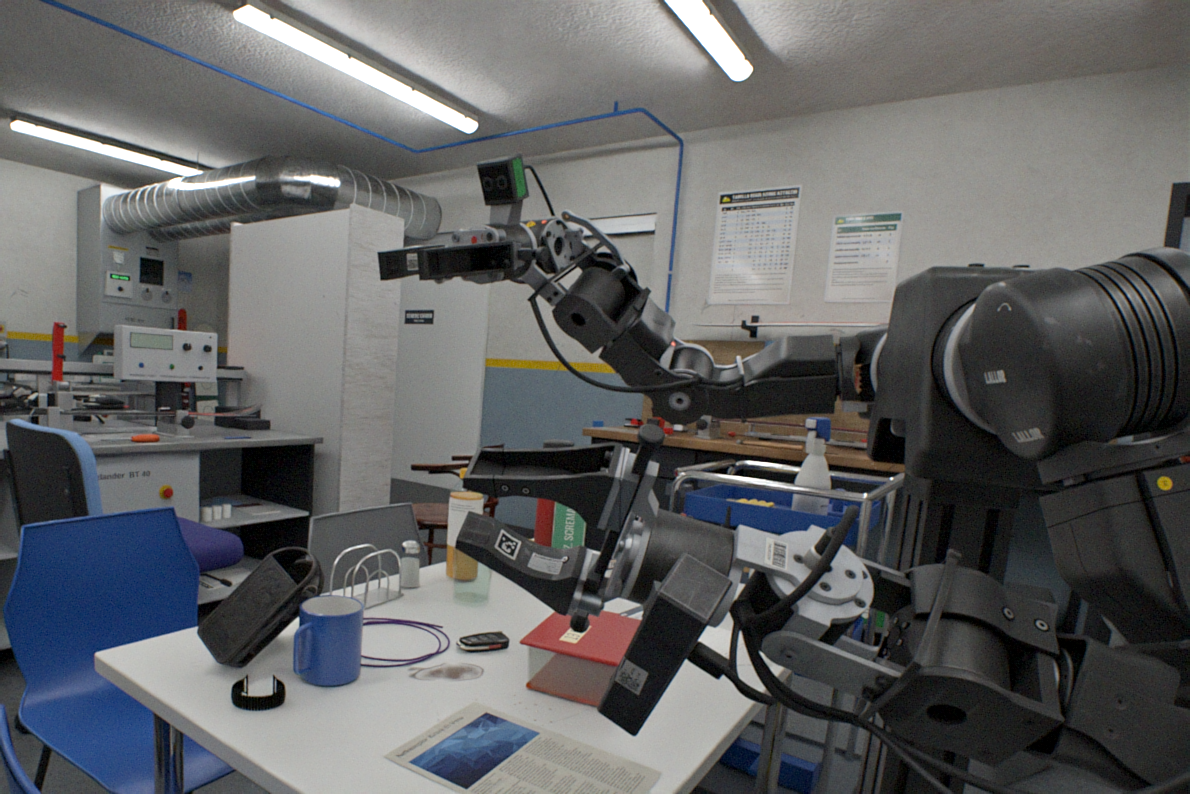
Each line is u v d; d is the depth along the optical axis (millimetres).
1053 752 318
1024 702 319
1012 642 367
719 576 318
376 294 3457
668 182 4055
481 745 750
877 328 655
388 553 1751
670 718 840
